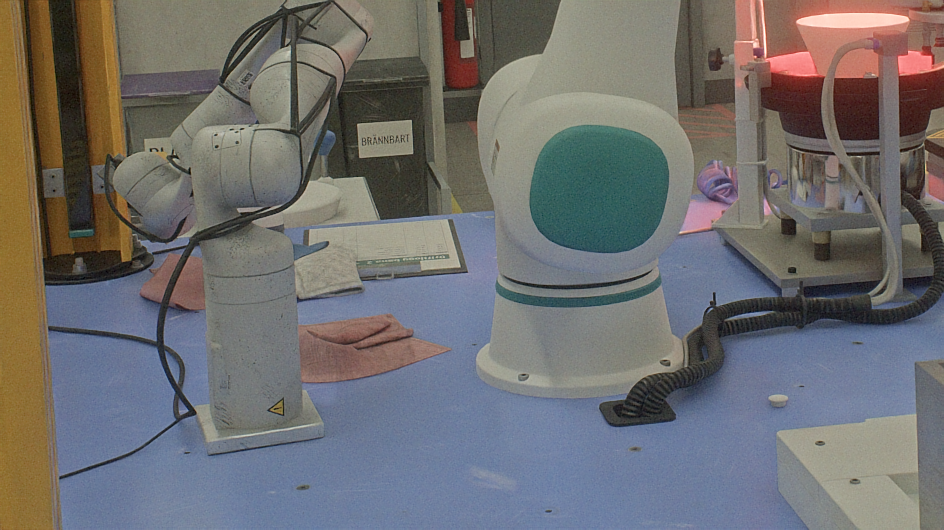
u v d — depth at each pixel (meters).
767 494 1.723
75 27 2.601
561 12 1.894
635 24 1.866
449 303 2.398
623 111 1.852
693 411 1.953
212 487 1.797
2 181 1.476
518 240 1.864
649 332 2.057
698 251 2.618
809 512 1.634
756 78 2.405
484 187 6.718
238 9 5.651
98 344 2.286
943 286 2.264
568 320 2.021
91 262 2.634
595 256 1.867
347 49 2.188
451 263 2.586
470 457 1.844
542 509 1.706
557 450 1.853
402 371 2.124
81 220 2.640
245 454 1.881
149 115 5.231
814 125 2.407
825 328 2.231
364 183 3.347
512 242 1.876
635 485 1.755
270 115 2.009
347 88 5.317
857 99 2.335
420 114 5.395
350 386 2.079
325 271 2.476
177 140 2.293
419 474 1.805
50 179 2.636
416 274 2.538
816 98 2.349
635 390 1.953
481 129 2.084
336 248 2.552
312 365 2.119
